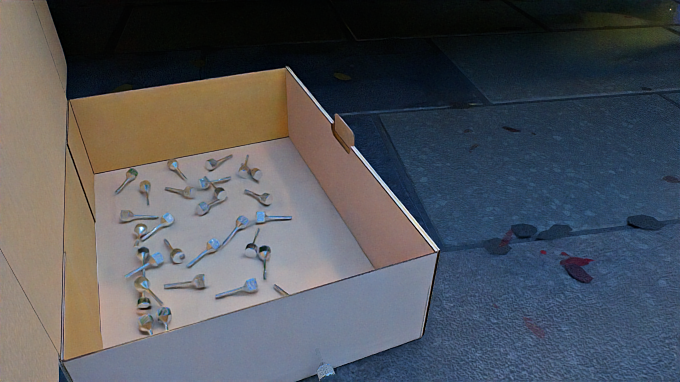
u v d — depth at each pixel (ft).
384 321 1.260
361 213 1.578
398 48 3.086
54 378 0.859
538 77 2.776
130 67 2.786
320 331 1.181
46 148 1.249
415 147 2.174
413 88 2.639
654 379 1.289
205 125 2.025
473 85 2.700
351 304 1.167
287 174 1.980
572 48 3.137
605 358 1.337
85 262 1.396
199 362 1.077
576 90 2.653
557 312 1.460
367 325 1.241
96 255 1.602
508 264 1.614
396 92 2.598
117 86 2.593
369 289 1.161
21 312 0.783
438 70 2.831
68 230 1.271
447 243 1.691
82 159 1.756
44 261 0.986
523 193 1.922
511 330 1.406
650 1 3.997
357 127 2.299
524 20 3.557
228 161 2.046
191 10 3.608
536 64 2.922
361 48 3.076
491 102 2.539
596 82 2.738
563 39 3.262
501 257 1.639
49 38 1.700
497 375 1.292
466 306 1.473
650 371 1.307
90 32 3.219
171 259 1.595
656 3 3.957
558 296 1.509
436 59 2.958
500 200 1.885
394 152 2.152
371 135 2.244
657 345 1.373
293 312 1.103
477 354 1.342
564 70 2.860
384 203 1.393
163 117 1.938
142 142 1.962
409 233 1.287
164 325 1.364
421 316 1.313
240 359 1.125
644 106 2.526
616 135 2.288
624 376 1.295
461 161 2.093
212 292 1.489
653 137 2.280
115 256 1.601
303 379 1.274
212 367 1.104
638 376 1.295
